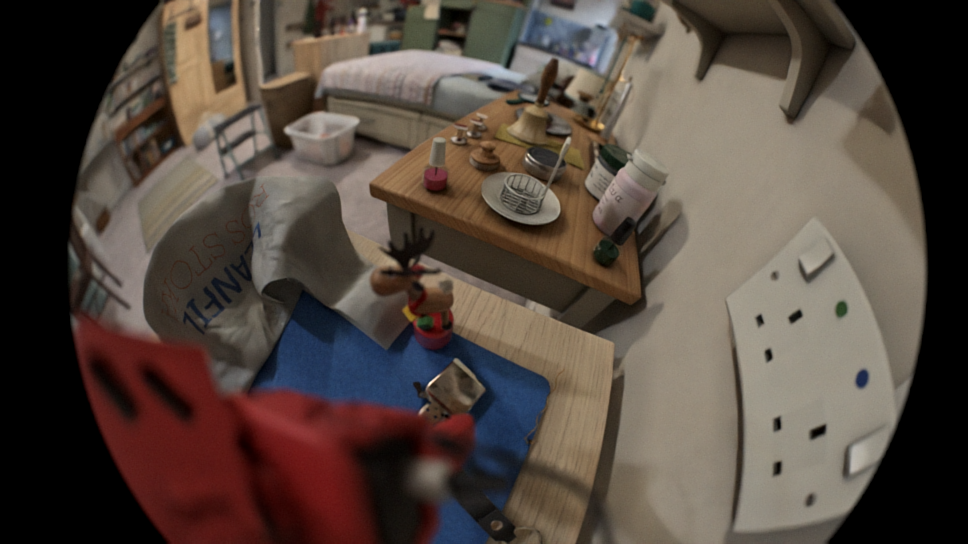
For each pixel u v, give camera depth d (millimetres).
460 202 274
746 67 134
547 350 225
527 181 318
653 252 300
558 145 446
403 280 125
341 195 1239
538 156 342
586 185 364
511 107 547
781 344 68
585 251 277
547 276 320
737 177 164
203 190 953
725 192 181
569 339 238
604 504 158
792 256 73
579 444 176
